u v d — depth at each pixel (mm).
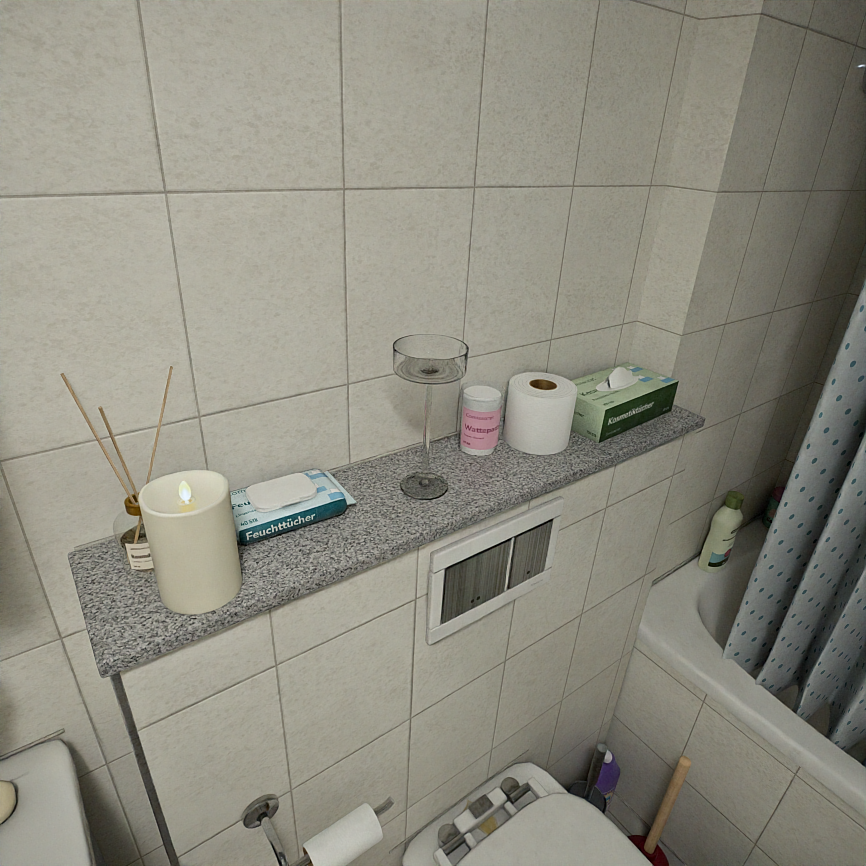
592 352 1108
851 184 1259
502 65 745
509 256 885
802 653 1247
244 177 616
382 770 923
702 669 1246
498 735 1126
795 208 1151
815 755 1078
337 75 630
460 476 852
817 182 1163
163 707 610
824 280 1376
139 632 566
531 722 1195
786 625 1135
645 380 1058
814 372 1582
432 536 741
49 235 535
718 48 911
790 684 1296
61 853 627
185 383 668
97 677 753
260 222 645
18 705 703
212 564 573
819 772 1066
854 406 1015
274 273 678
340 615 716
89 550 667
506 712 1105
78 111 511
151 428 665
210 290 643
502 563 857
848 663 1204
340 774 857
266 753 738
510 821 1067
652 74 908
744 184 1008
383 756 908
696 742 1298
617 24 828
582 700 1315
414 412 898
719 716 1230
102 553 664
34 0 465
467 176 782
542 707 1197
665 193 1042
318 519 728
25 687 699
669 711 1342
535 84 787
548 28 763
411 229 764
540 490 845
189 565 561
